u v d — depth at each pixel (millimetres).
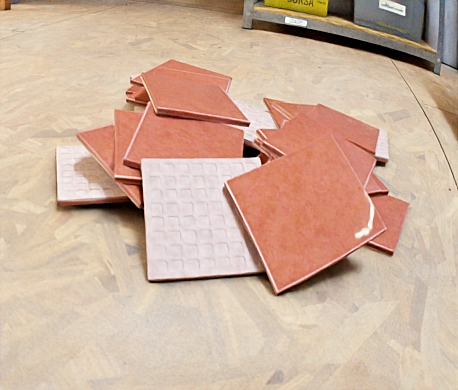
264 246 379
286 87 943
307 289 360
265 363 277
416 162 614
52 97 795
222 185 434
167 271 372
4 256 384
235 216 414
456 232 404
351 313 319
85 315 326
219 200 423
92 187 486
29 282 355
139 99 639
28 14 1682
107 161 469
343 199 385
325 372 252
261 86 935
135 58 1086
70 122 693
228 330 316
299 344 293
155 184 428
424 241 405
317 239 370
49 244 410
